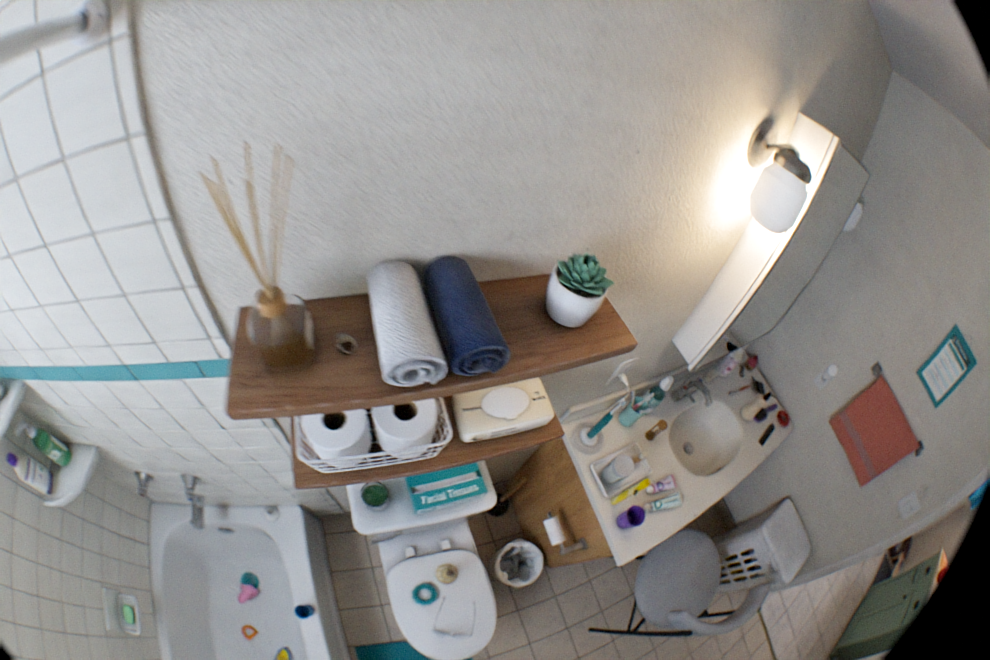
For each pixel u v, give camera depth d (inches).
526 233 19.83
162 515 37.22
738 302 28.18
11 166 7.04
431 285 18.14
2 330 11.31
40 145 7.56
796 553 29.02
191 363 19.27
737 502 52.98
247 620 35.47
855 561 16.99
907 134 16.37
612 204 19.99
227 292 16.96
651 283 27.45
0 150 6.16
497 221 18.71
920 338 17.65
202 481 33.69
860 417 26.71
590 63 13.55
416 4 10.50
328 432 21.21
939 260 13.98
